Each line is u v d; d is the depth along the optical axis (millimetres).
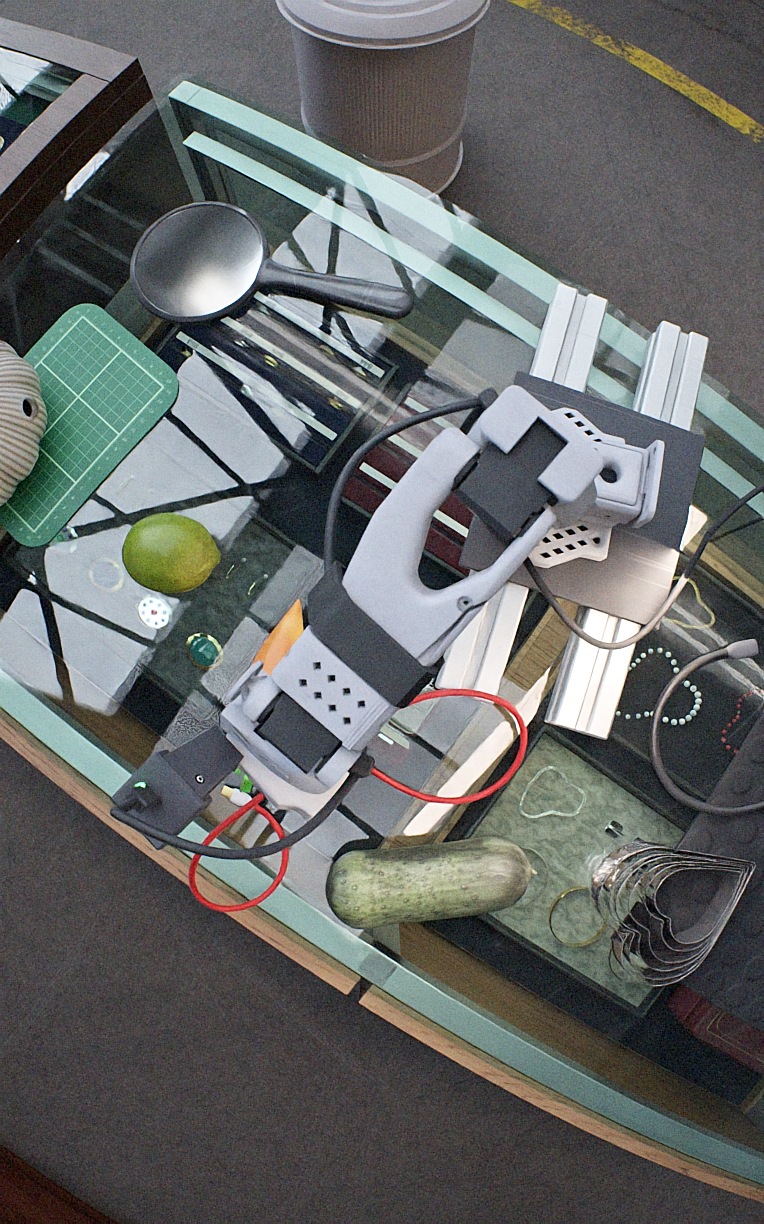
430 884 553
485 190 1606
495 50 1635
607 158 1614
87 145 697
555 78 1630
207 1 1651
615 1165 1471
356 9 1018
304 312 906
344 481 401
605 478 542
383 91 1201
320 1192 1469
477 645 581
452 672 572
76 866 1517
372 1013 1499
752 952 594
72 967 1503
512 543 341
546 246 1597
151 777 397
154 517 576
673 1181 1465
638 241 1599
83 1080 1485
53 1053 1489
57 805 1524
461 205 1603
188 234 625
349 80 1182
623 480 502
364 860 567
